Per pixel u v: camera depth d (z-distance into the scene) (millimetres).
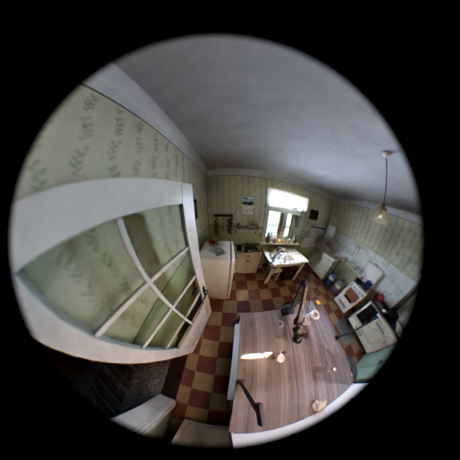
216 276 1247
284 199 1490
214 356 577
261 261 2303
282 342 333
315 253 1748
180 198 406
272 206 1733
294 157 533
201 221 1550
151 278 293
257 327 576
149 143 225
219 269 1169
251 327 592
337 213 967
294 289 1483
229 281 1279
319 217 1457
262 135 381
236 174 1521
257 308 1333
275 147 502
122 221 168
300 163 592
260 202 1725
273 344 352
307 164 525
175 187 352
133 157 189
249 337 493
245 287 1889
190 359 500
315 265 1675
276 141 400
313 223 1583
